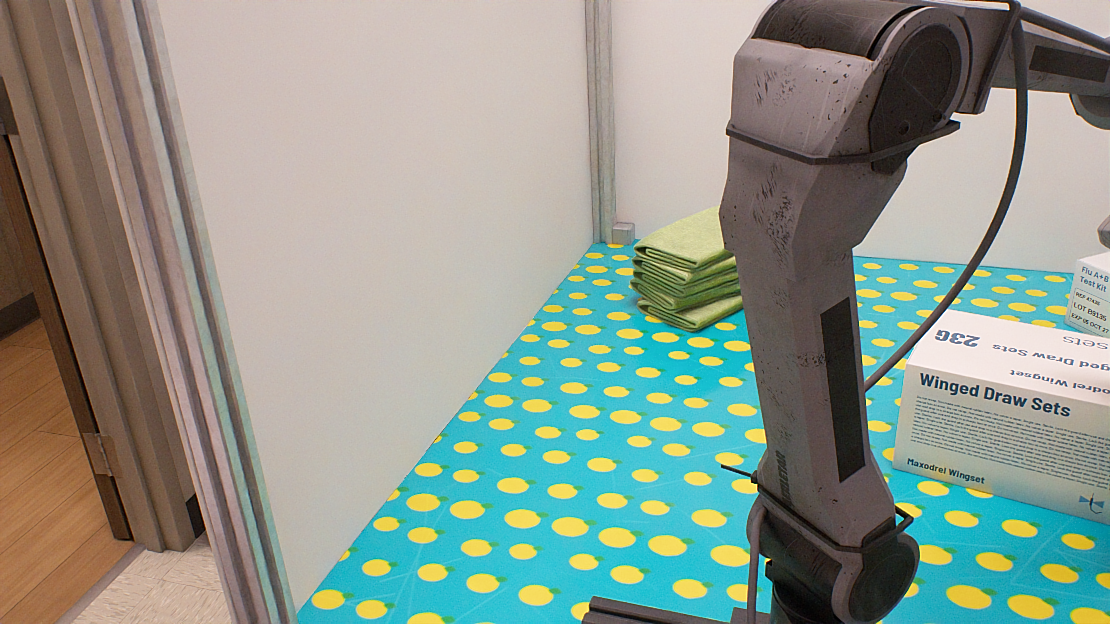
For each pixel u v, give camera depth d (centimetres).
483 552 80.2
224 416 58.9
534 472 90.5
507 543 81.2
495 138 103.5
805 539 53.3
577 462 91.6
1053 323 112.7
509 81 105.6
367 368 81.6
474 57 96.0
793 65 40.3
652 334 115.4
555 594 75.2
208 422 58.8
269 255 66.6
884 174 39.5
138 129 50.4
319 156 71.3
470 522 84.0
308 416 73.5
